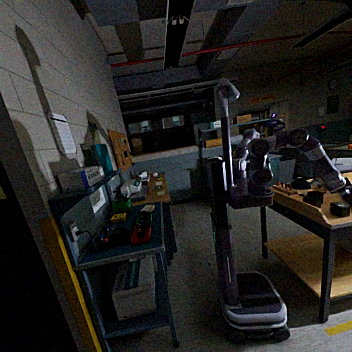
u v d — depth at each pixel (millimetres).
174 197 3929
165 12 2049
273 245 1828
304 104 5832
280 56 5030
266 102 5725
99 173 1289
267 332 1195
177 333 1370
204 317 1449
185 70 4381
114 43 3060
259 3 2156
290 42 4226
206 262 2032
